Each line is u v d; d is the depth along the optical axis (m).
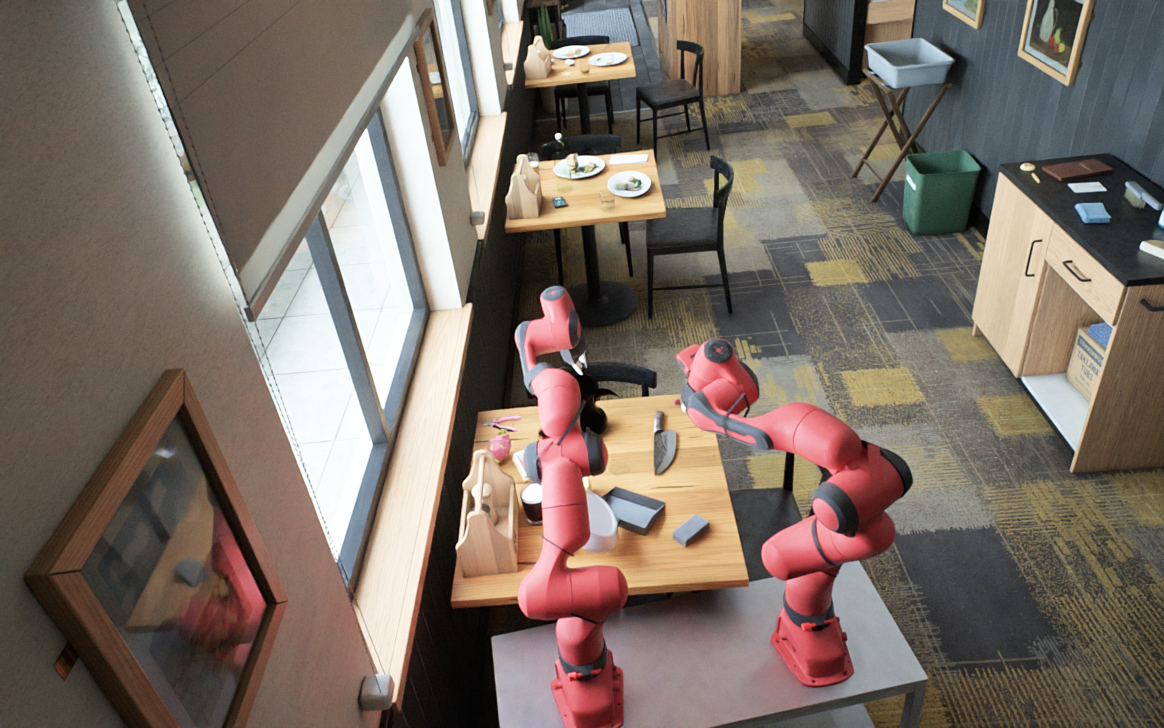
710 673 2.105
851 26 7.152
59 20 0.931
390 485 2.391
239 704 1.143
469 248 3.425
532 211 4.118
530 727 2.039
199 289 1.183
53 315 0.874
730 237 5.309
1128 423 3.217
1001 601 2.911
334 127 1.734
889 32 7.240
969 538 3.149
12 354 0.811
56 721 0.832
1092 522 3.150
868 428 3.704
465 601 2.235
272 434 1.380
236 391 1.267
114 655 0.881
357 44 1.961
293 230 1.457
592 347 4.456
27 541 0.809
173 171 1.142
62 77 0.925
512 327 4.487
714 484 2.482
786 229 5.313
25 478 0.814
